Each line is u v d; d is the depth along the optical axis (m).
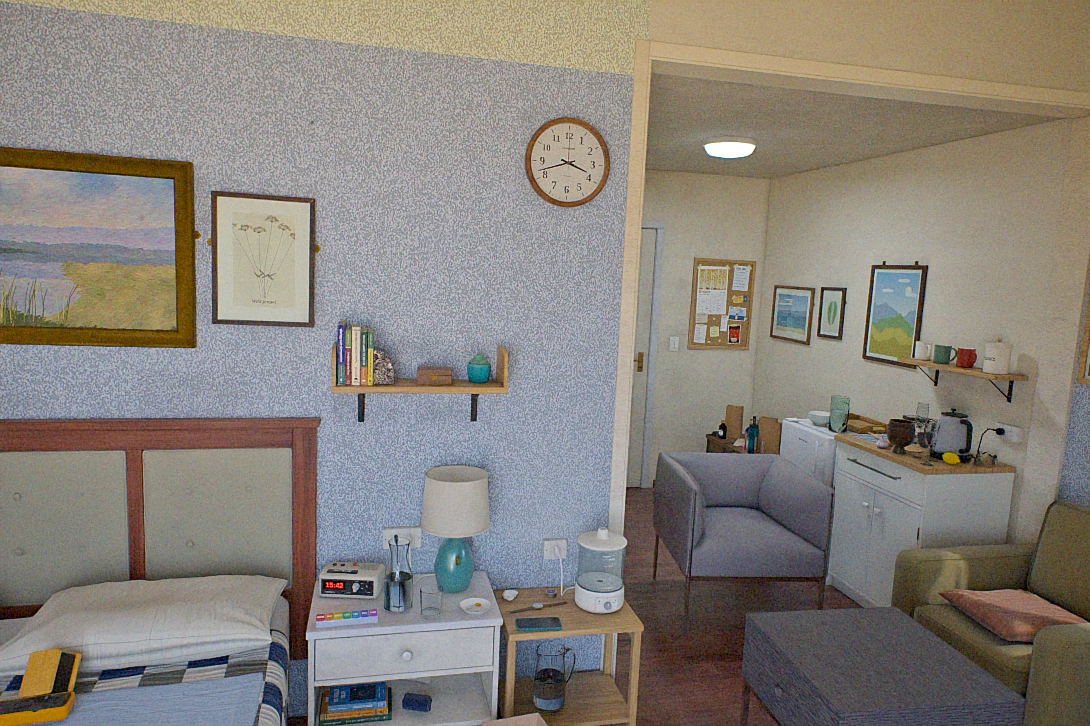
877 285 4.518
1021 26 2.962
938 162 4.058
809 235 5.239
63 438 2.324
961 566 3.058
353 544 2.626
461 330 2.608
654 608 3.784
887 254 4.446
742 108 3.379
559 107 2.578
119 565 2.416
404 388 2.416
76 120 2.246
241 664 2.060
